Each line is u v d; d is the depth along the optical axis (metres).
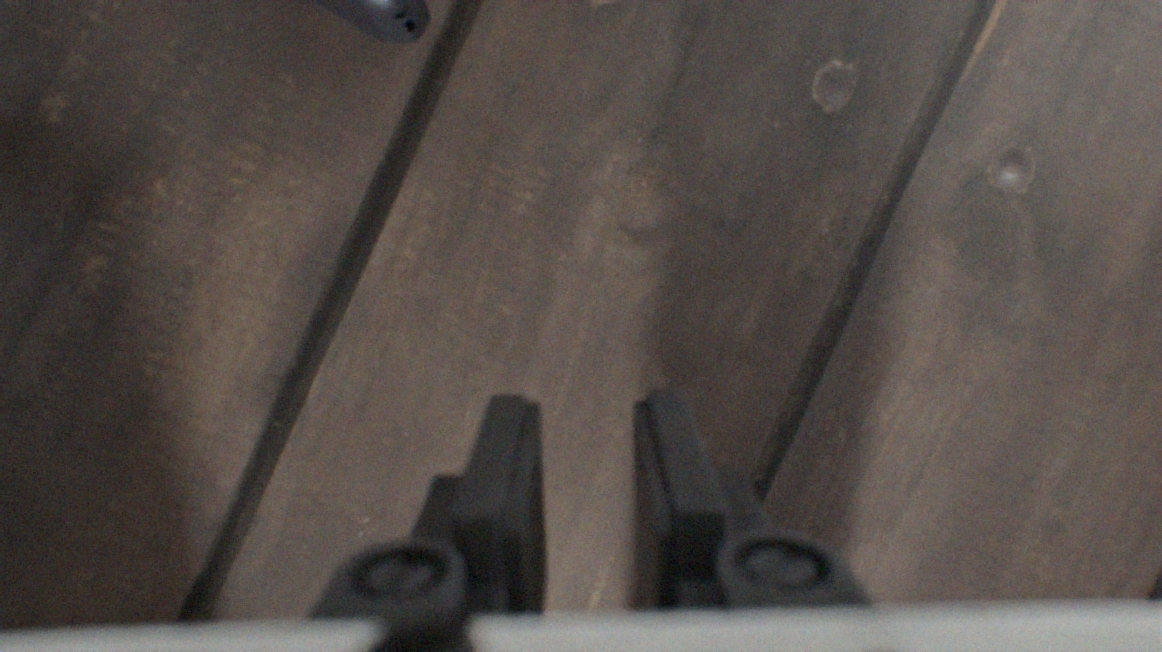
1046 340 0.259
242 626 0.248
